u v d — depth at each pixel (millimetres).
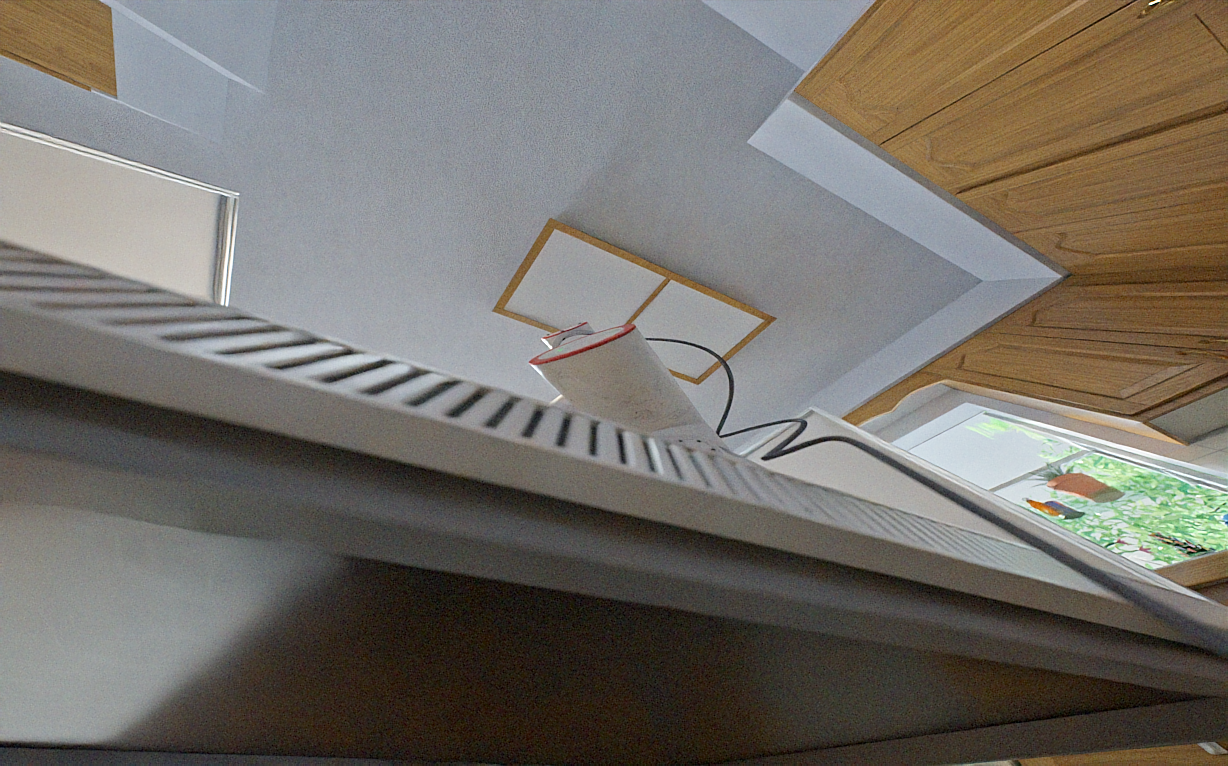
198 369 81
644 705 360
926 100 860
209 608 196
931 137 968
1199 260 1040
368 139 1281
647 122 1258
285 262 1554
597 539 113
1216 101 639
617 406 290
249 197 1394
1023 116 806
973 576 152
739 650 251
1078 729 405
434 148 1300
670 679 298
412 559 102
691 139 1290
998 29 661
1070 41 636
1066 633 180
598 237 1501
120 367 80
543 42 1128
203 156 1309
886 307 1716
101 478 78
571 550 104
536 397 2052
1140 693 347
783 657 262
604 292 1571
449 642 234
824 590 134
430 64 1158
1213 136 701
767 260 1569
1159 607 81
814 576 141
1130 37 602
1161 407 941
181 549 155
